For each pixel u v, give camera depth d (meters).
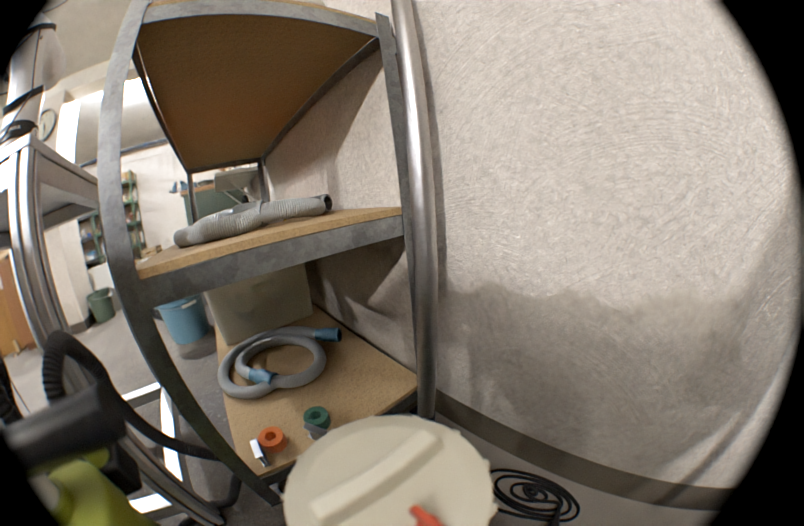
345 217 0.329
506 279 0.315
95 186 0.236
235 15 0.189
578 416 0.238
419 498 0.108
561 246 0.242
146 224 2.891
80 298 0.880
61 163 0.103
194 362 0.749
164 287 0.190
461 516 0.088
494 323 0.346
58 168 0.098
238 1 0.160
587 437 0.221
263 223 0.350
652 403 0.141
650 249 0.152
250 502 0.268
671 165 0.111
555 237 0.246
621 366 0.188
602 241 0.199
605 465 0.183
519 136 0.246
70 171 0.135
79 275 0.921
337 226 0.322
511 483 0.285
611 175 0.173
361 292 0.654
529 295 0.291
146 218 2.878
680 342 0.119
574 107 0.180
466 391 0.426
